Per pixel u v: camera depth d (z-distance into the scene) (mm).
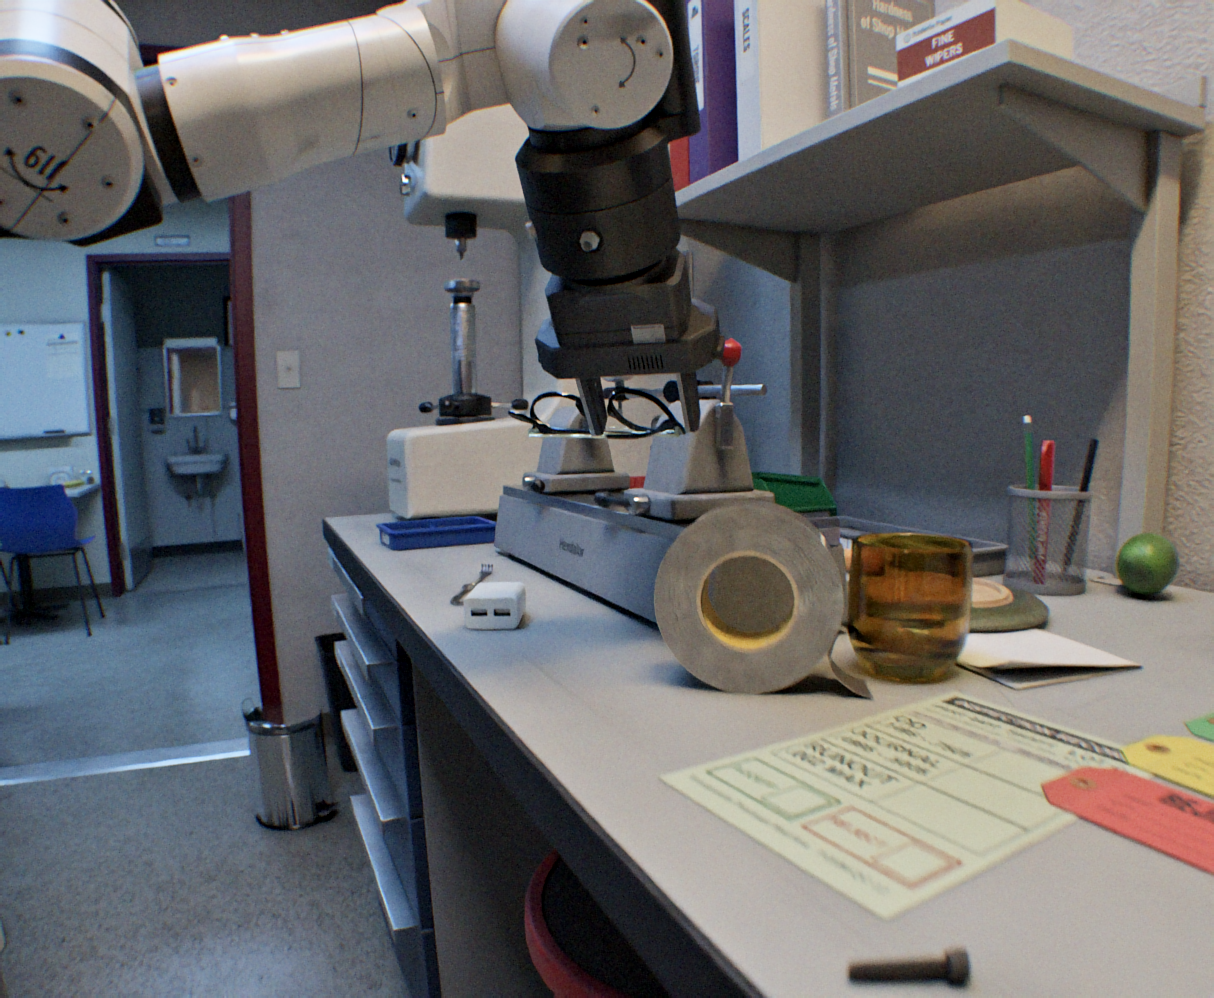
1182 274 758
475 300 2647
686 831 330
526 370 1464
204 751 2578
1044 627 628
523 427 1315
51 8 306
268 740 2036
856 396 1261
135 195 328
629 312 502
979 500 1055
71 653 3739
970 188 936
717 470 657
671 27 406
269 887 1805
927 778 367
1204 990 212
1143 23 754
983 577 833
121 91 306
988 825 320
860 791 358
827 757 397
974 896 271
